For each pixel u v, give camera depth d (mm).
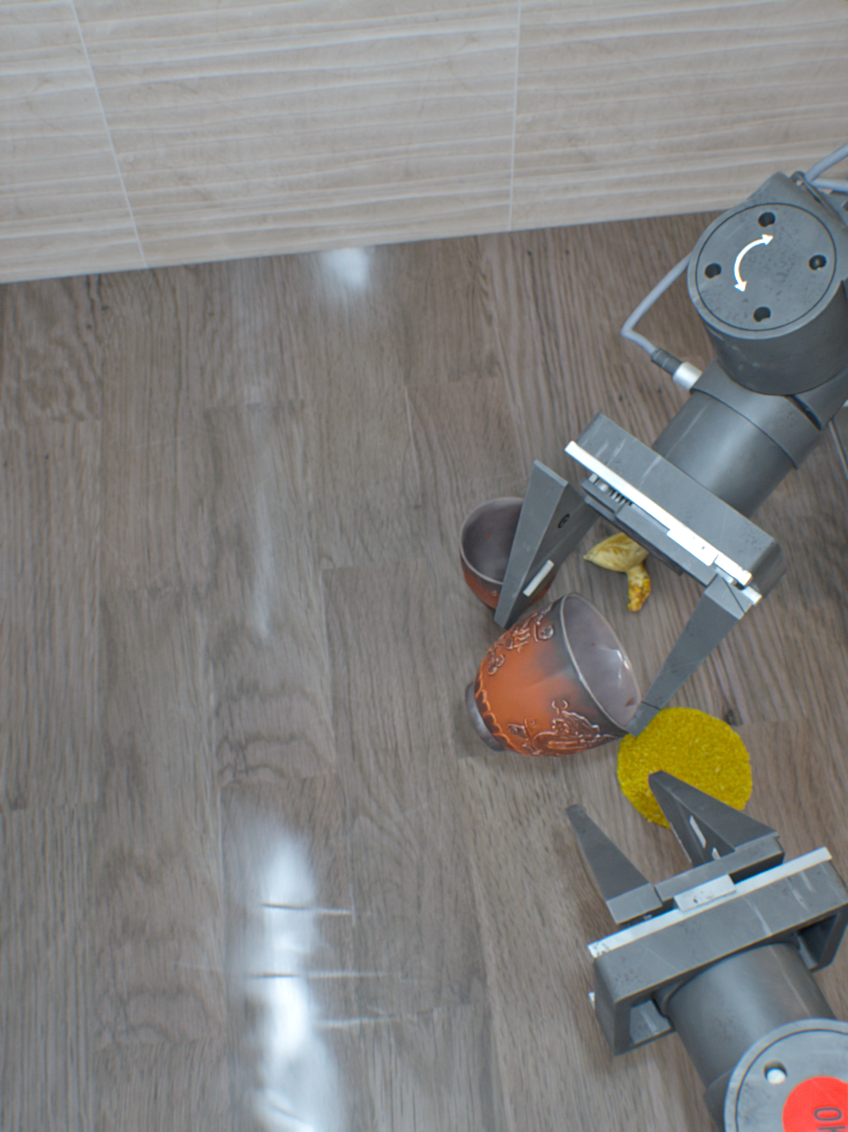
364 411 1113
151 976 876
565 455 1085
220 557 1042
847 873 901
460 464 1083
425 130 1108
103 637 1008
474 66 1060
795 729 956
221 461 1090
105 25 991
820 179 563
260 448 1096
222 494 1073
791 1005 492
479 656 993
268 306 1176
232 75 1041
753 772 940
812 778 937
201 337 1159
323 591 1024
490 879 905
